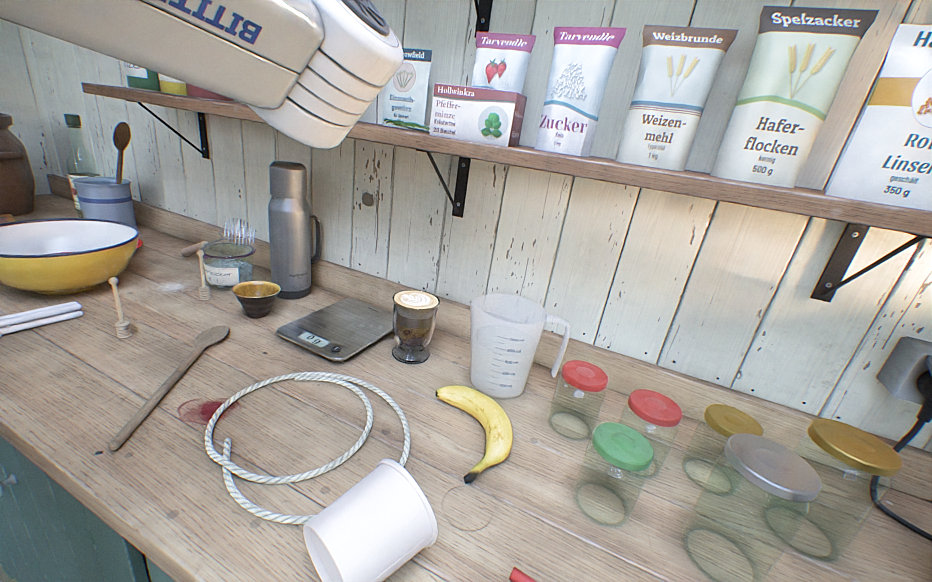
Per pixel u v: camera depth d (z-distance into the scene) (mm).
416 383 708
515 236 784
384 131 616
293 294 939
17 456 661
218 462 493
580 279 754
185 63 206
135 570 577
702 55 502
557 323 799
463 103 561
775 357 652
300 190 868
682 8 576
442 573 416
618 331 751
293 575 396
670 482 570
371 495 387
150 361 671
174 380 621
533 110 703
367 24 251
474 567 426
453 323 879
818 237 585
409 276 923
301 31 224
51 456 483
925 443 600
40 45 1290
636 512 516
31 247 894
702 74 505
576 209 720
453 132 579
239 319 833
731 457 421
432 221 855
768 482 389
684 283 679
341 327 819
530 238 772
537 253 775
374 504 379
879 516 561
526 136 721
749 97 486
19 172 1193
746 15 549
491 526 472
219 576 387
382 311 909
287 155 976
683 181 466
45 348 668
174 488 465
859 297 584
